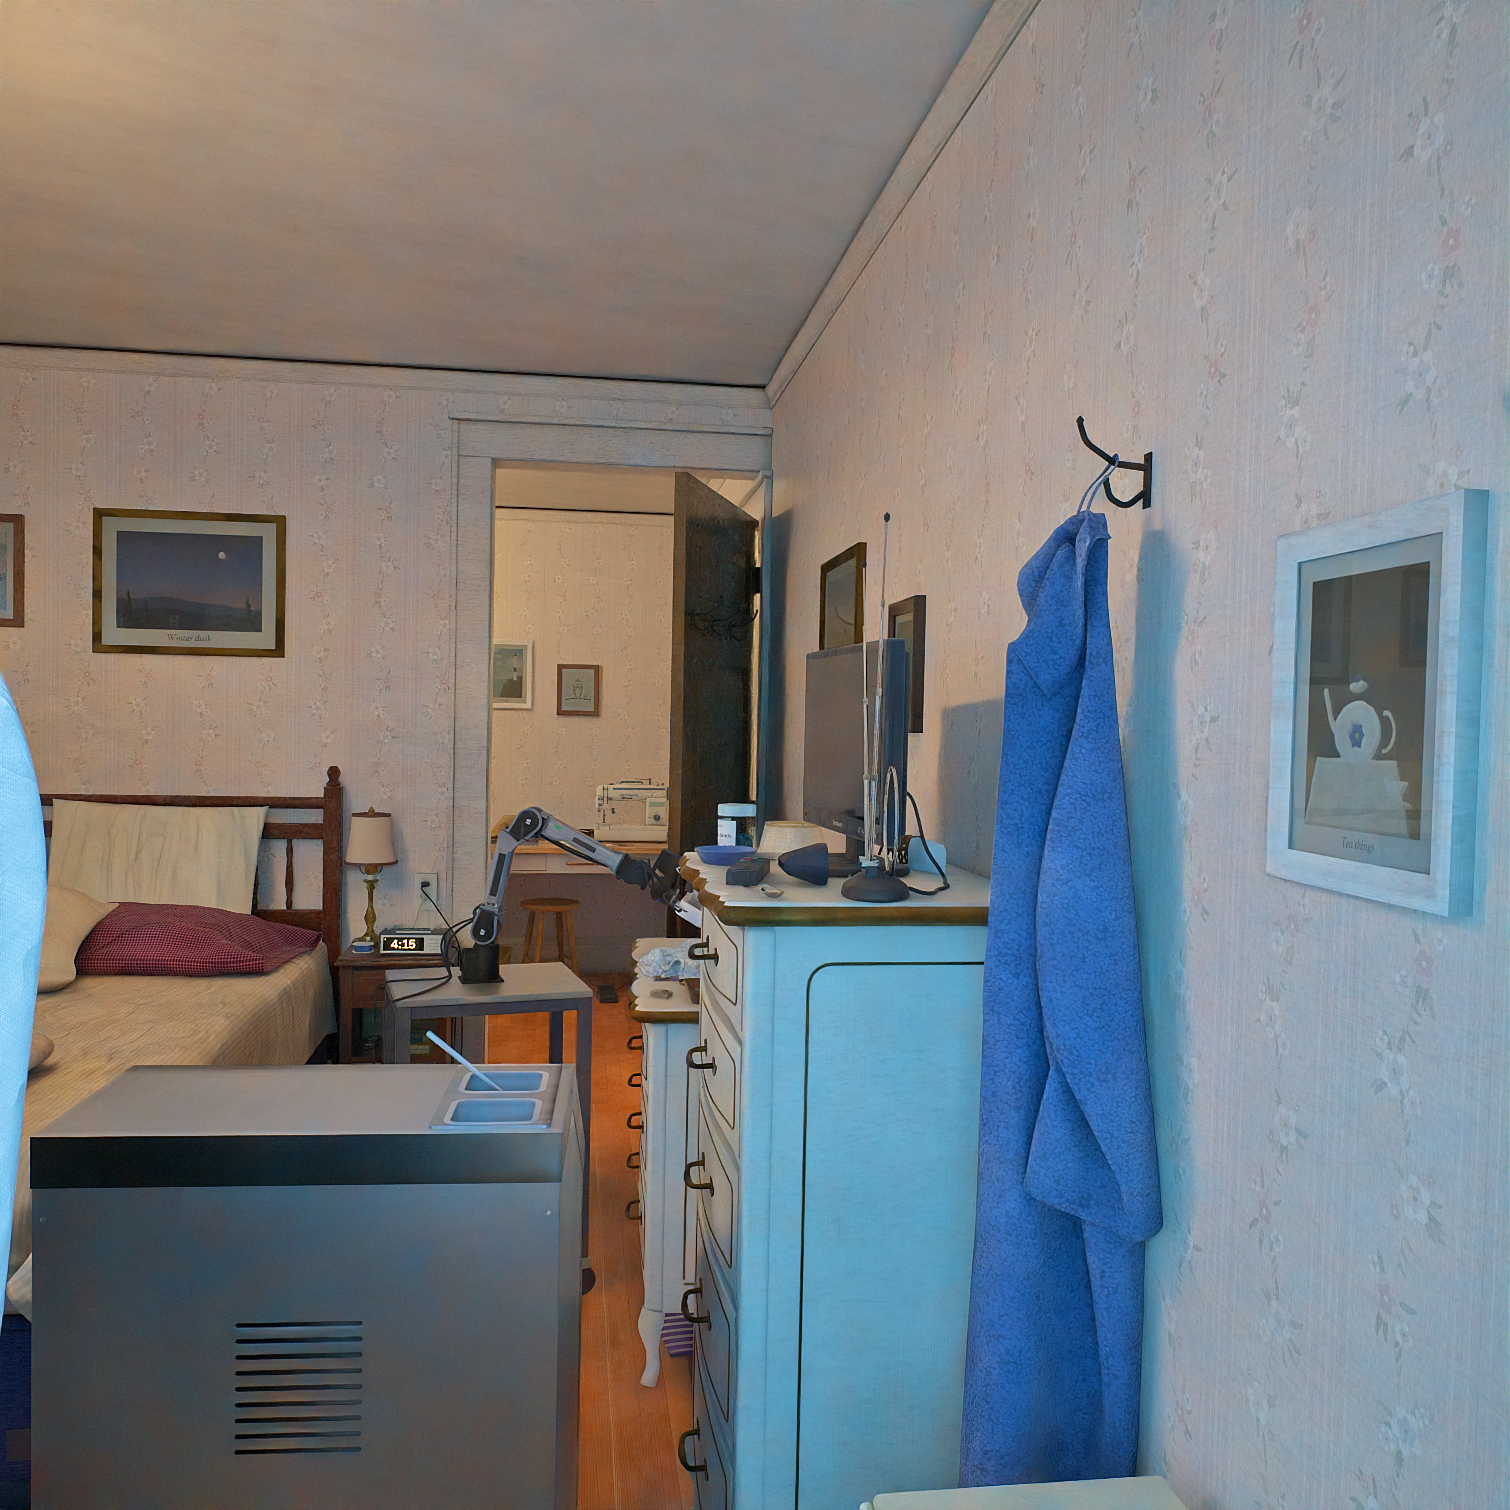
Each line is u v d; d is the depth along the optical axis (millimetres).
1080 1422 1446
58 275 3260
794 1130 1626
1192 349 1341
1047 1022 1350
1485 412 908
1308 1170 1108
